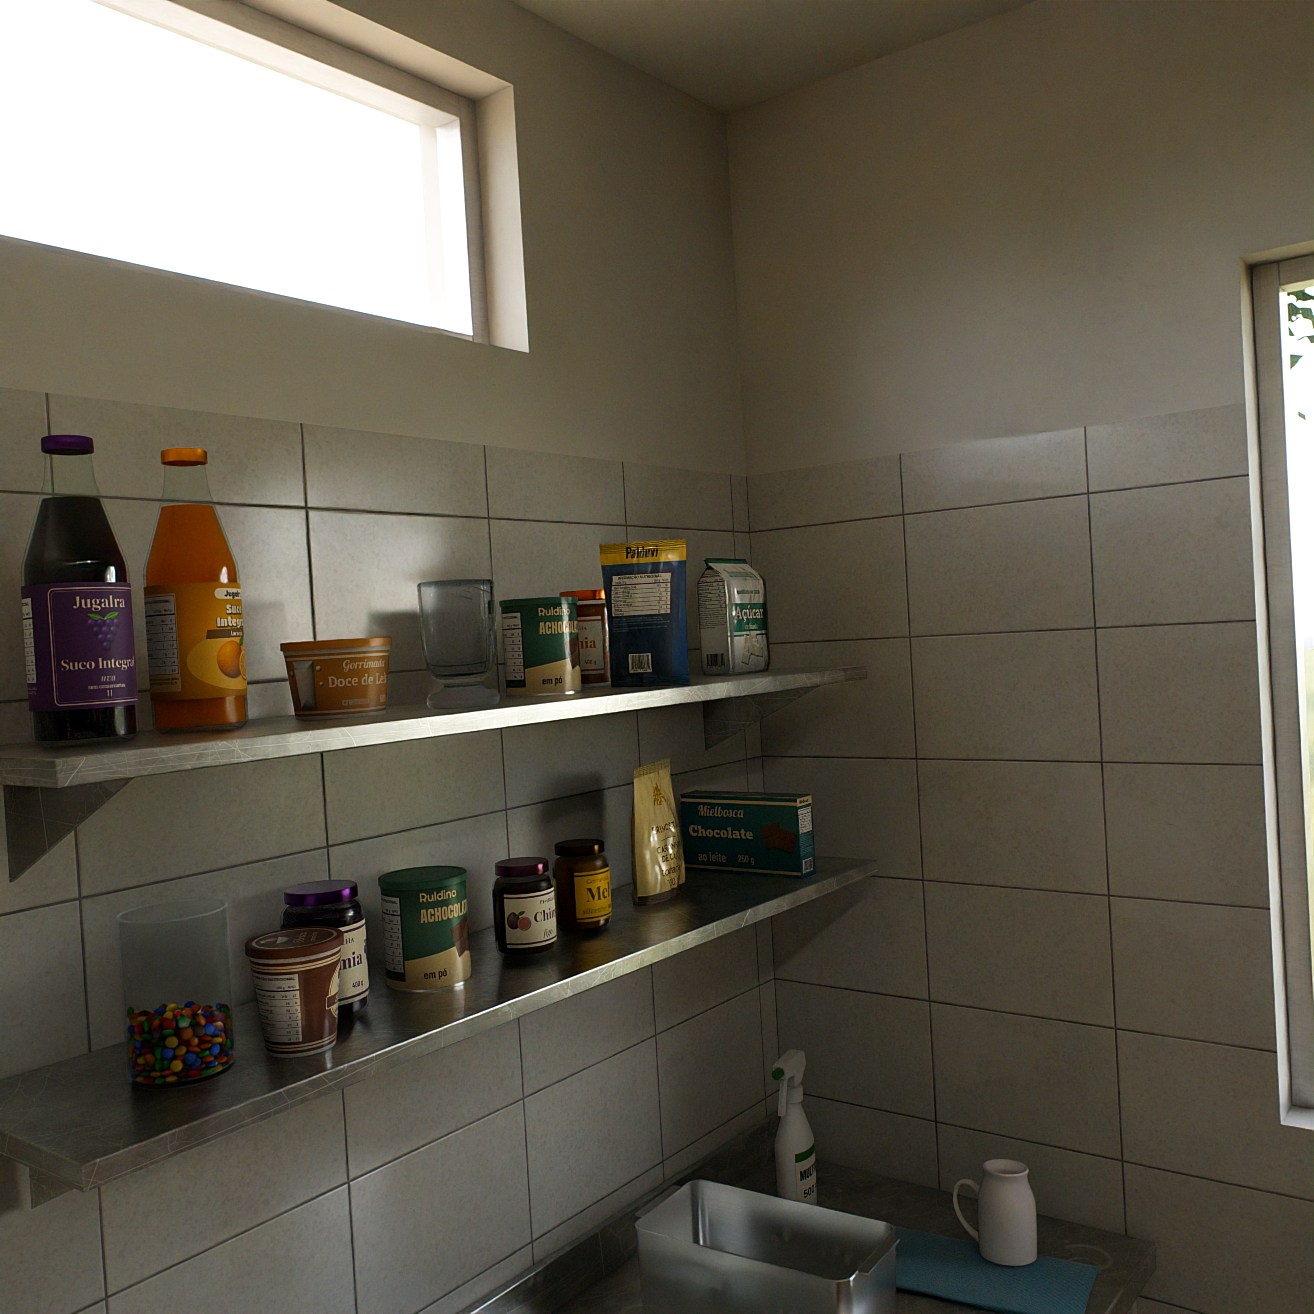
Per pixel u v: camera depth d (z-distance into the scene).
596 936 1.568
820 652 2.126
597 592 1.702
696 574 2.071
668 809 1.789
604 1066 1.842
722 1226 1.809
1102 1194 1.873
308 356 1.463
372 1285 1.490
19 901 1.177
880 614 2.053
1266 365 1.747
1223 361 1.712
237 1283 1.347
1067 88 1.824
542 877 1.507
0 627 1.172
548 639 1.528
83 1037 1.222
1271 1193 1.728
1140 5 1.756
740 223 2.182
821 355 2.096
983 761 1.955
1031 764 1.908
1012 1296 1.678
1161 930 1.801
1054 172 1.842
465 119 1.786
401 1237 1.528
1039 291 1.864
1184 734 1.768
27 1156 0.995
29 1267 1.173
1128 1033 1.838
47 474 1.213
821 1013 2.161
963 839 1.982
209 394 1.357
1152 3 1.746
